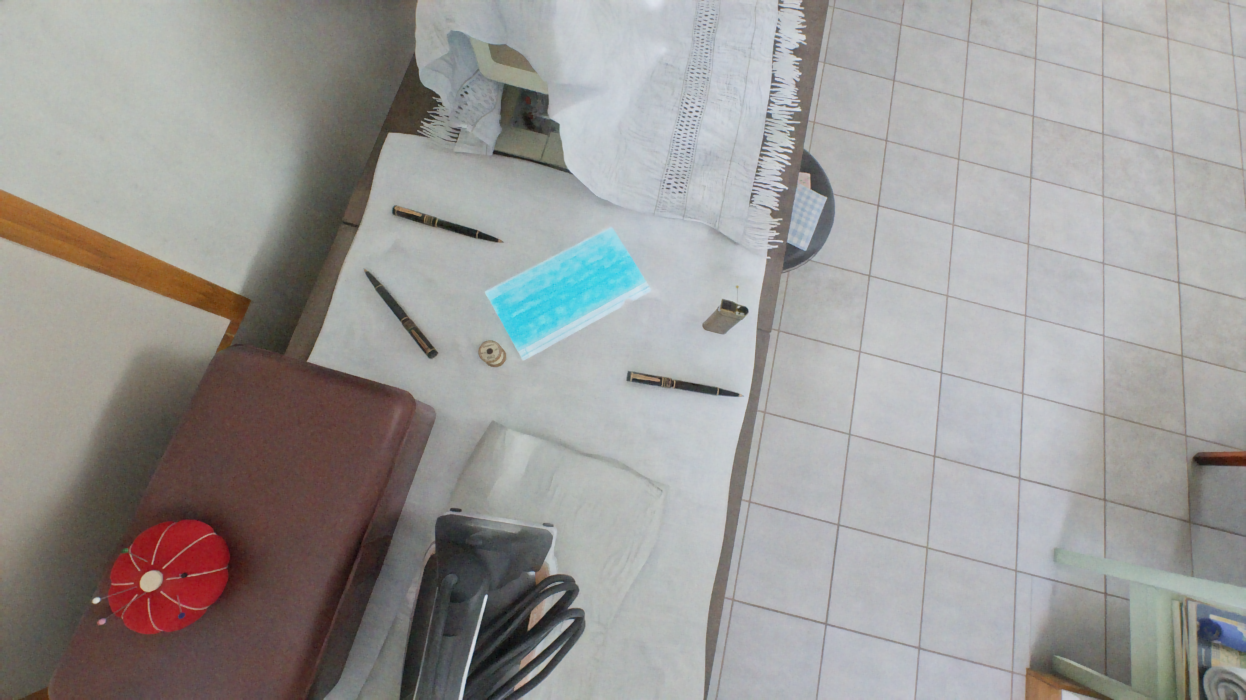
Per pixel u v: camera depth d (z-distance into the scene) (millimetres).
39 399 346
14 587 362
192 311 451
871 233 1422
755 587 1173
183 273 450
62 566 393
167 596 319
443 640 304
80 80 349
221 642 343
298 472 372
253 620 347
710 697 1112
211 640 343
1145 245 1469
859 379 1314
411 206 544
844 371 1317
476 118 520
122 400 407
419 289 523
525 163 566
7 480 340
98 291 367
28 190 336
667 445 500
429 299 522
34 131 331
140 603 317
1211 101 1616
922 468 1267
